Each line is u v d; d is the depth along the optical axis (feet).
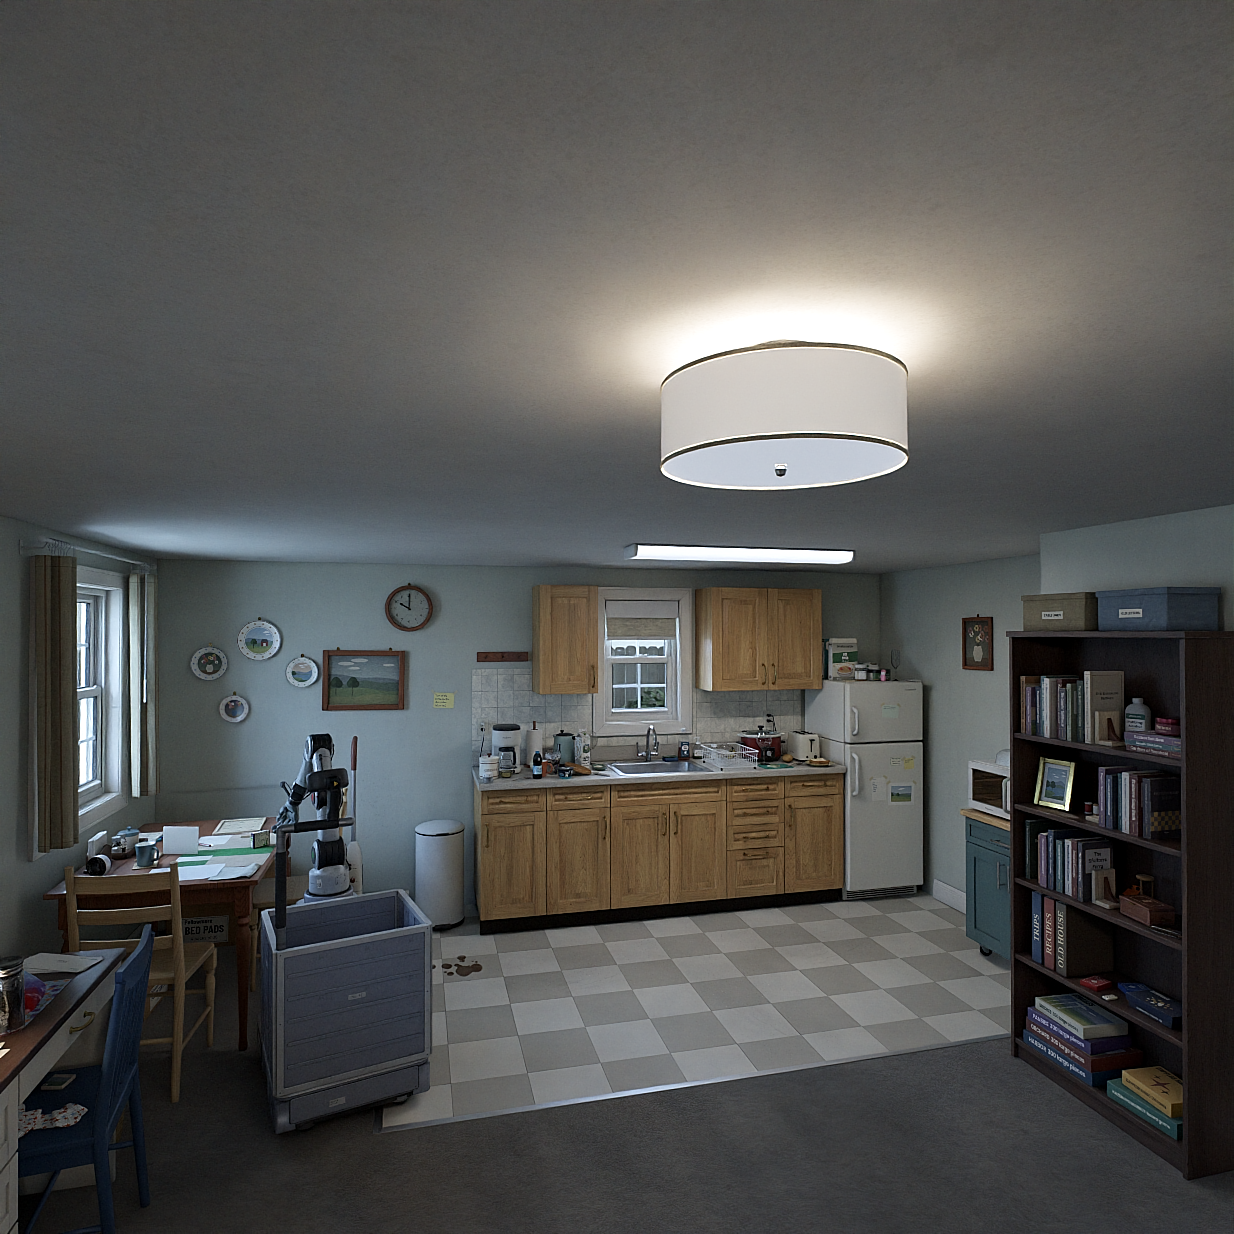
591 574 17.607
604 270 3.132
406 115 2.187
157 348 3.983
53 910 11.063
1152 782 8.925
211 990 11.019
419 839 15.496
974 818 13.989
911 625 18.149
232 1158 8.674
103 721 13.348
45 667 10.219
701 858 16.070
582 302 3.437
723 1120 9.371
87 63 1.979
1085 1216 7.794
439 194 2.585
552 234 2.847
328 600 16.220
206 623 15.643
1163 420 5.337
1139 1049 9.785
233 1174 8.415
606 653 17.877
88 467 6.858
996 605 15.473
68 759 10.380
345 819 9.314
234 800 15.724
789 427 3.469
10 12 1.812
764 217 2.730
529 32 1.883
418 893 15.504
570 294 3.355
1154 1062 9.639
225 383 4.549
